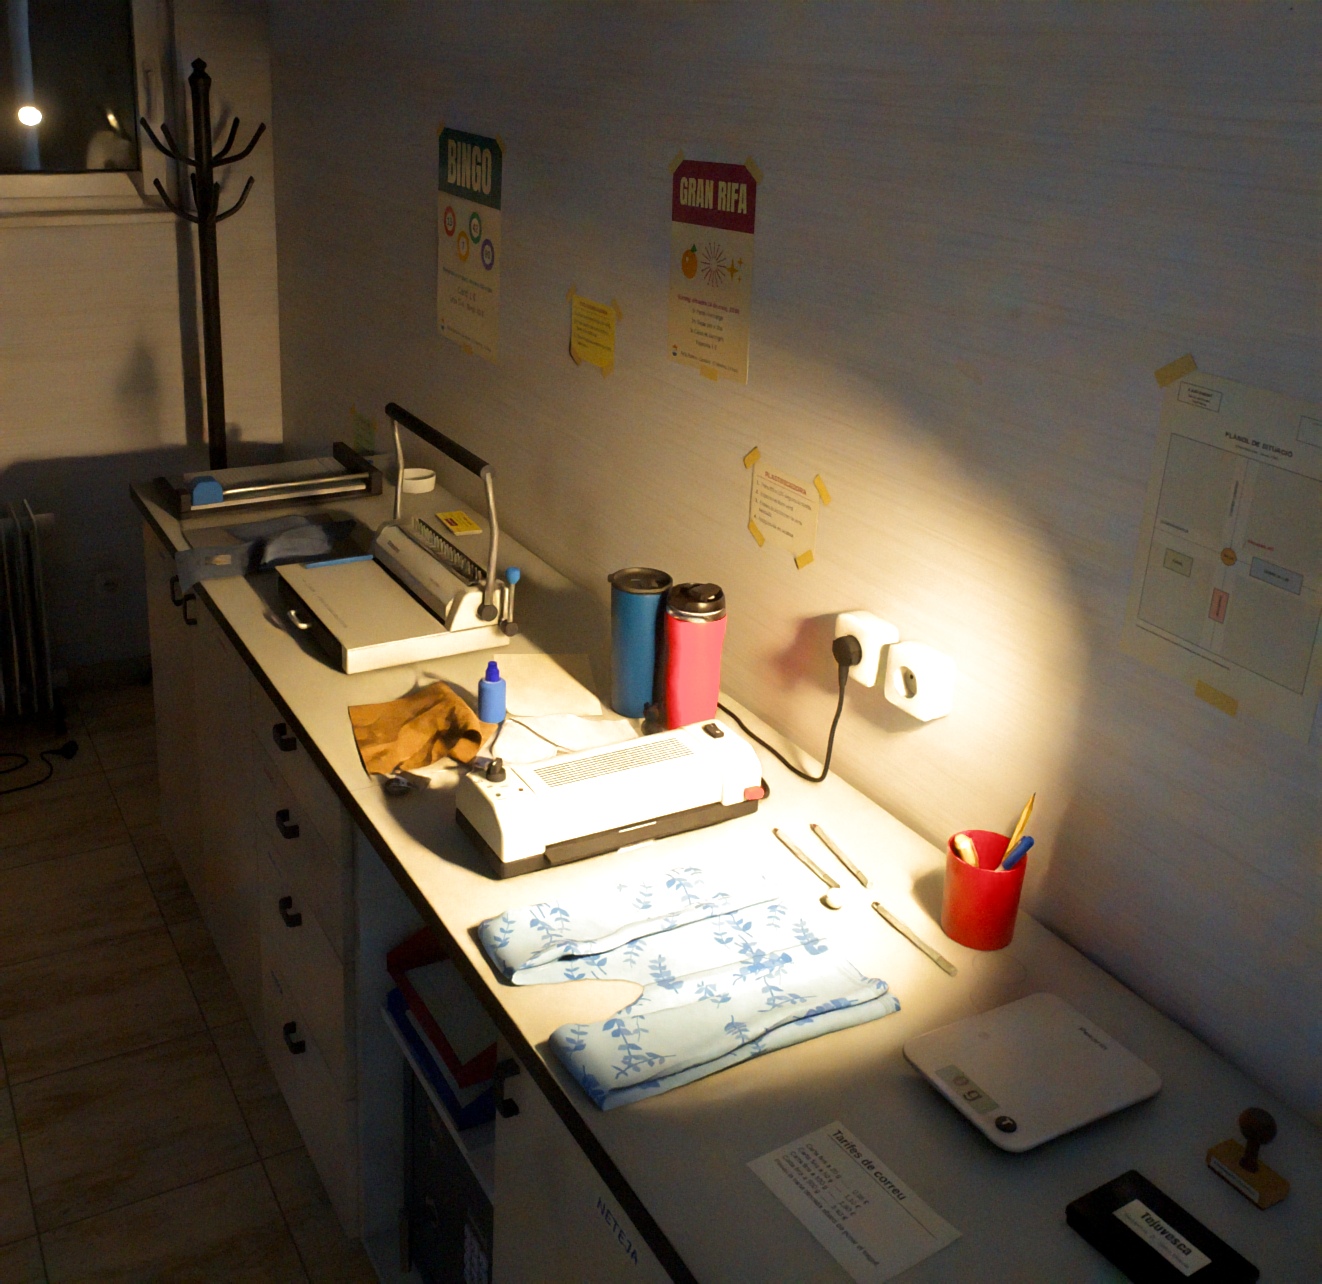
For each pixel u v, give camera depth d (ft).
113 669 13.304
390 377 10.577
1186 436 4.312
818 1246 3.695
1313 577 3.985
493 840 5.246
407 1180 6.758
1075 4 4.499
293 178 12.158
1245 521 4.161
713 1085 4.254
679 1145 4.021
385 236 10.322
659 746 5.676
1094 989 4.725
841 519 5.891
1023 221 4.802
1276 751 4.161
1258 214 4.010
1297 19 3.836
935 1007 4.619
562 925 4.952
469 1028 6.061
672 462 7.061
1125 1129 4.116
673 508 7.104
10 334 12.058
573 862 5.384
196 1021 8.871
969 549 5.225
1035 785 5.063
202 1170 7.719
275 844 7.415
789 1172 3.931
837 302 5.747
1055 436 4.786
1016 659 5.074
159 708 10.097
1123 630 4.618
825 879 5.278
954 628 5.348
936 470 5.336
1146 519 4.483
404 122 9.730
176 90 12.152
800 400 6.049
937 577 5.400
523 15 7.944
